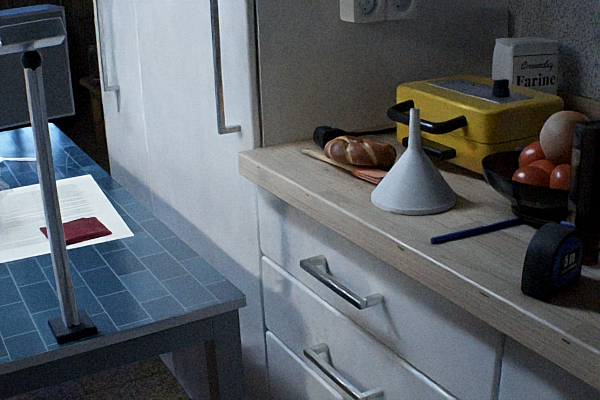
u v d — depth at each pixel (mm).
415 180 976
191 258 1282
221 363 1174
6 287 1188
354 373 1119
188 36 1428
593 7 1285
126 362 1084
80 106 5719
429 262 845
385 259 925
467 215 960
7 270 1250
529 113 1076
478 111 1054
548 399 755
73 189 1639
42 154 953
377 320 1030
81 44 6099
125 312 1106
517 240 881
